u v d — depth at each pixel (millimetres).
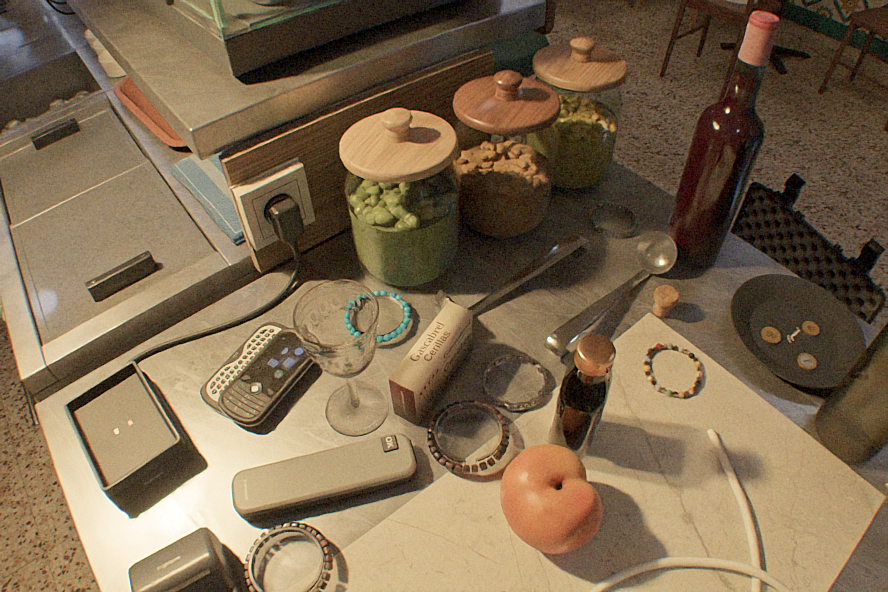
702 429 550
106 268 714
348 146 594
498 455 523
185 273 694
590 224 758
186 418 578
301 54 671
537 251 730
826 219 2067
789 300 656
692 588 448
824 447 529
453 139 597
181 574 423
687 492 507
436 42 700
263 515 499
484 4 765
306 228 721
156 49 717
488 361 618
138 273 694
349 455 525
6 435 1522
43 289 692
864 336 620
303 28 628
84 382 610
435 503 512
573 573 464
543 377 591
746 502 489
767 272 695
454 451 548
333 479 509
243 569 474
